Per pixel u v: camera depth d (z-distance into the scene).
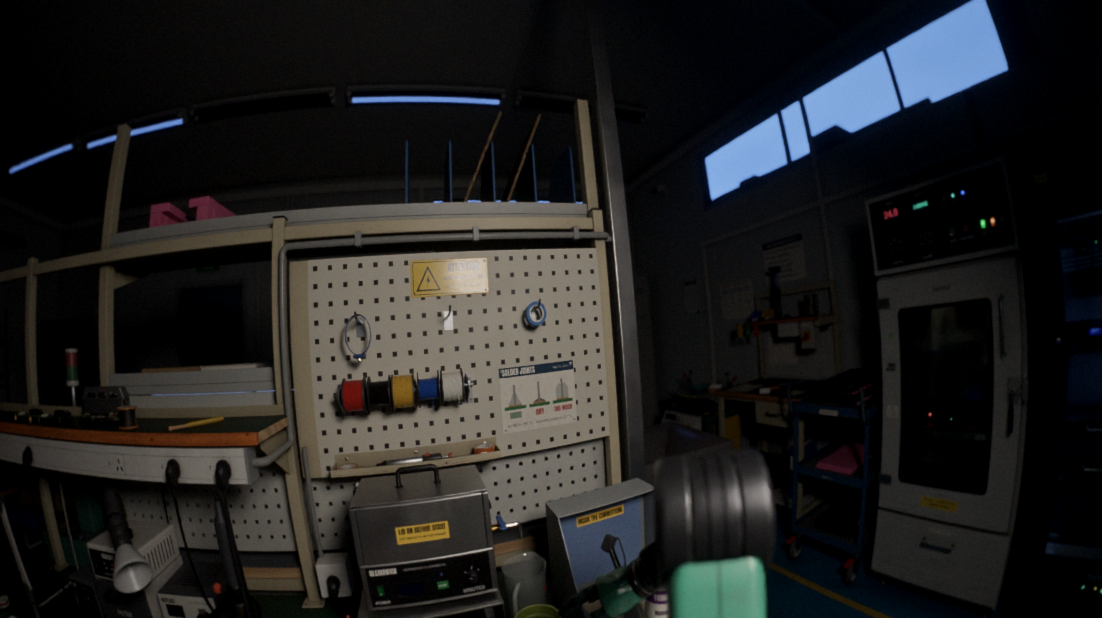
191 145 2.418
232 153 2.778
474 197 4.337
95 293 2.608
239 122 2.401
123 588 0.340
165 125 1.932
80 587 0.355
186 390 0.734
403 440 0.883
